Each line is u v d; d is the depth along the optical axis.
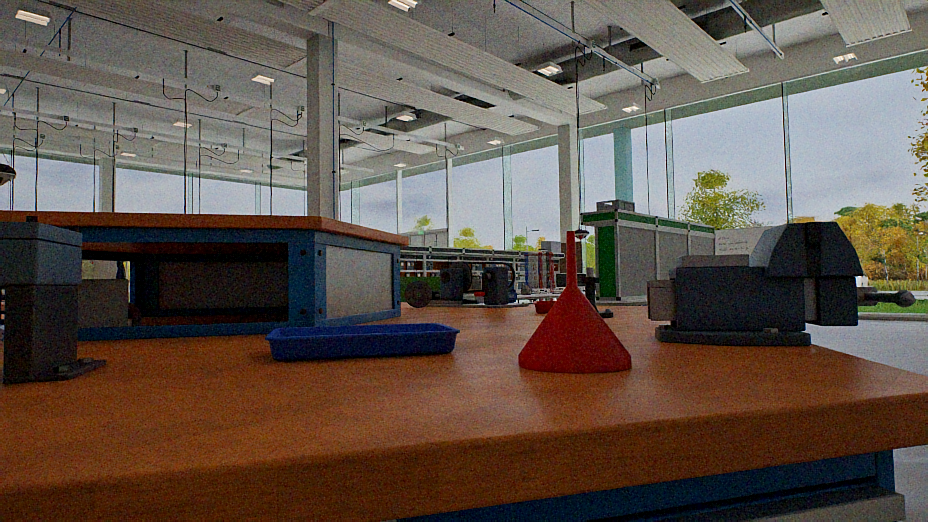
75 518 0.262
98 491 0.265
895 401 0.416
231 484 0.282
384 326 0.838
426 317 1.504
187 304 1.804
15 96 16.469
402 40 10.987
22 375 0.544
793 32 13.043
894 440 0.414
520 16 12.050
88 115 18.391
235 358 0.704
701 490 0.411
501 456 0.324
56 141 19.913
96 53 13.568
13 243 0.544
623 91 16.851
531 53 14.009
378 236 1.369
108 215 0.977
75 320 0.654
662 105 16.011
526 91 13.997
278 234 1.079
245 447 0.313
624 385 0.479
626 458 0.348
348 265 1.261
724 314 0.792
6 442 0.330
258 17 10.236
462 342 0.851
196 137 21.314
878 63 13.340
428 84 16.069
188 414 0.396
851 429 0.402
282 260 1.885
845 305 0.765
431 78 13.425
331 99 11.063
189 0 11.142
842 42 13.063
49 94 16.352
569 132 17.472
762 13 10.943
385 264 1.487
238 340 0.941
